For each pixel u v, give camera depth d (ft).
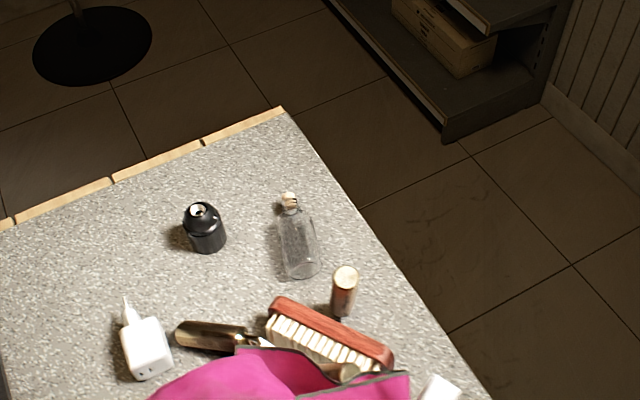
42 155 6.717
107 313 2.097
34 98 7.260
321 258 2.183
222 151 2.509
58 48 7.671
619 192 6.049
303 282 2.129
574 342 5.164
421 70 6.564
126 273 2.187
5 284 2.184
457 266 5.643
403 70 6.560
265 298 2.100
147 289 2.144
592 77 5.941
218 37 7.766
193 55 7.583
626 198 6.002
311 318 1.880
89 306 2.116
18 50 7.808
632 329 5.203
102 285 2.163
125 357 1.999
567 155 6.357
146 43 7.693
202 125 6.870
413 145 6.543
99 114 7.050
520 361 5.091
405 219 5.979
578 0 5.681
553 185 6.139
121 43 7.670
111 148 6.727
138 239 2.271
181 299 2.114
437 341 1.979
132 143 6.756
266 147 2.511
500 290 5.480
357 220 2.273
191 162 2.482
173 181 2.427
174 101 7.119
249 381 1.663
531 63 6.399
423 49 6.761
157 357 1.871
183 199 2.371
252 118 2.622
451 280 5.561
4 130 6.980
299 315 1.886
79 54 7.563
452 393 1.298
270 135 2.550
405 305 2.059
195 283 2.148
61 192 6.394
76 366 1.989
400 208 6.061
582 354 5.099
